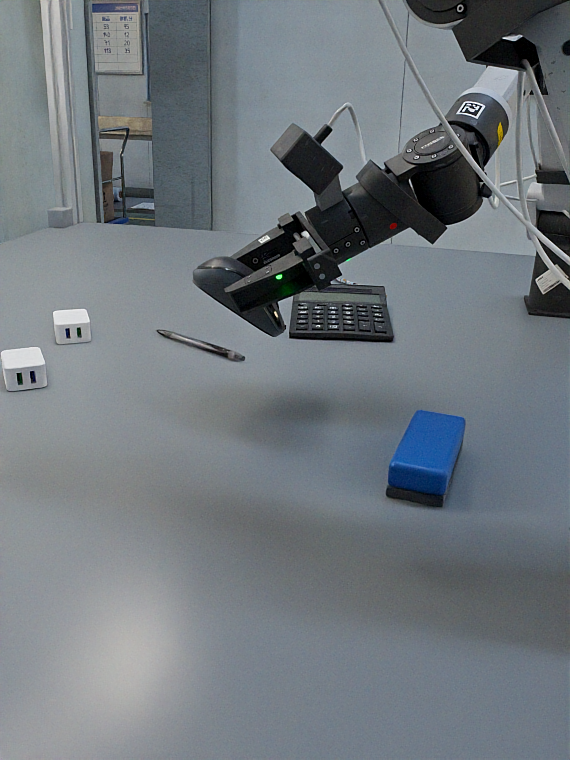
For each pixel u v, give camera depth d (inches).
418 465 22.04
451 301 42.63
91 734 14.15
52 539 20.09
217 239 56.76
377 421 27.55
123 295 42.06
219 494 22.51
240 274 25.98
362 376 31.63
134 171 298.18
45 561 19.18
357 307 38.67
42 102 67.35
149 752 13.81
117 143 295.59
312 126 107.51
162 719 14.55
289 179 111.14
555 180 37.19
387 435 26.49
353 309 38.67
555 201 38.41
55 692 15.10
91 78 74.74
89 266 48.09
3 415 27.19
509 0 15.63
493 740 14.25
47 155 69.27
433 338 36.48
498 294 44.31
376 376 31.67
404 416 28.01
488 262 52.05
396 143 105.57
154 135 110.88
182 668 15.85
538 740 14.25
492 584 18.77
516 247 106.80
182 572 18.94
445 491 22.39
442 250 55.24
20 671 15.60
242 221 115.27
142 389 29.75
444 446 23.21
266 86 106.98
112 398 28.86
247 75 107.05
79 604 17.66
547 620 17.53
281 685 15.48
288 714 14.76
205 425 26.87
